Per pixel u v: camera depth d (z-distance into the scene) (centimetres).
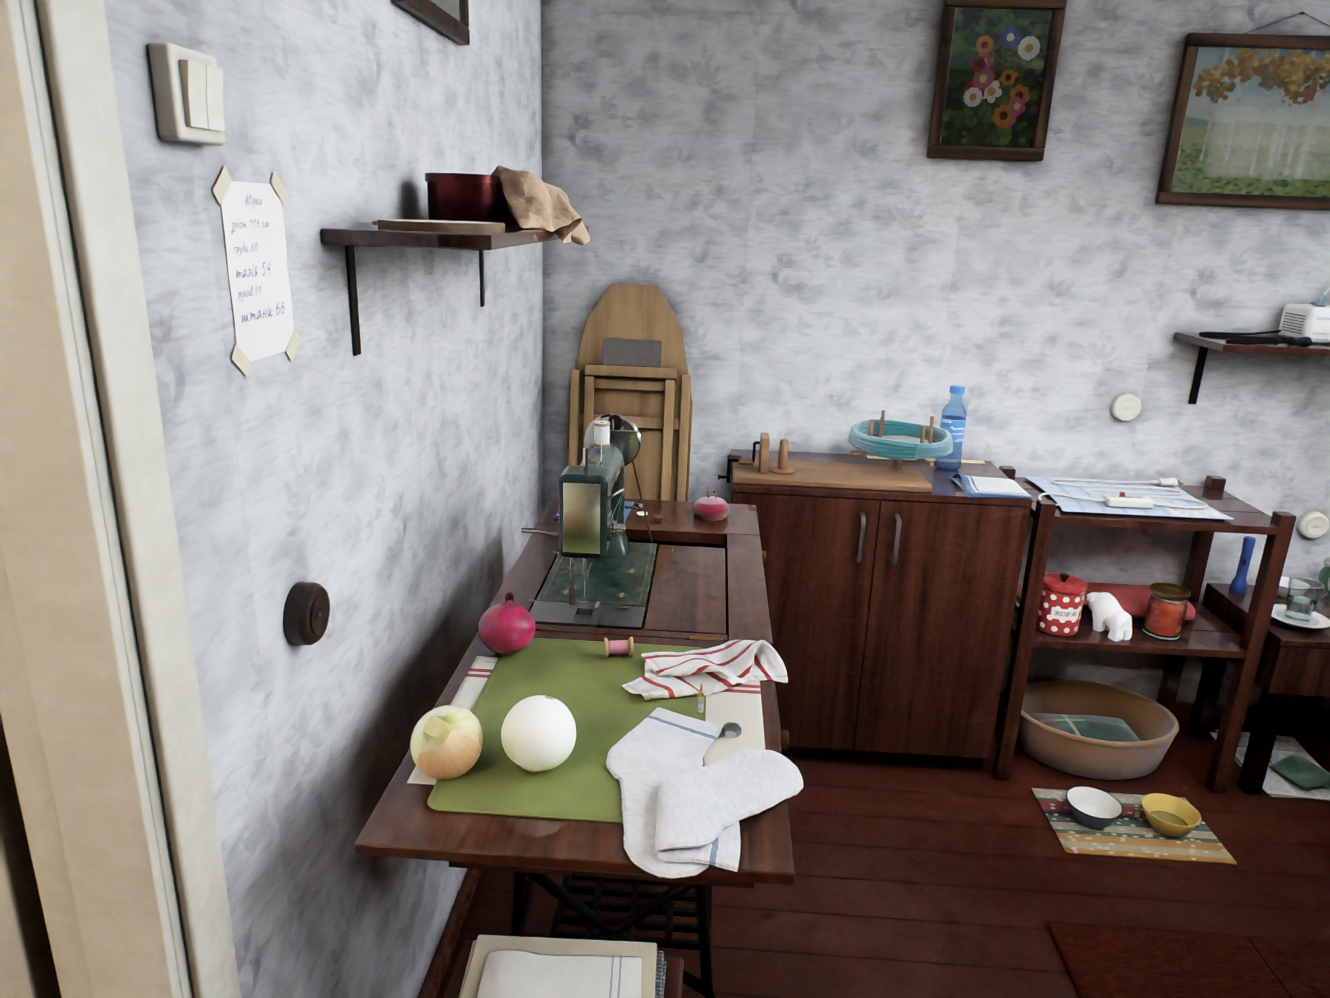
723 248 232.7
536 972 112.7
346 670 118.2
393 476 132.2
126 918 79.4
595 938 139.9
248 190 87.7
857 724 230.1
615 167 228.3
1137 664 260.4
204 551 83.3
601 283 237.2
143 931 79.7
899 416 243.0
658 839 89.0
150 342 72.1
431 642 154.9
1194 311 230.4
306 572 104.8
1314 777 233.7
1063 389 238.2
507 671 123.8
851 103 220.6
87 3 63.1
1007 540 213.1
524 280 215.0
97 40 64.3
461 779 100.2
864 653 224.1
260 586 94.1
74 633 71.1
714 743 108.9
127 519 70.6
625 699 117.7
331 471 110.4
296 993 107.7
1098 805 219.8
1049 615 223.0
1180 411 238.1
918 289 232.8
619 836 92.2
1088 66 215.1
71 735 74.0
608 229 233.0
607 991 110.5
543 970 113.2
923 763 238.0
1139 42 213.0
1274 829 217.2
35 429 66.1
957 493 212.6
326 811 113.9
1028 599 217.7
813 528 215.1
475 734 99.5
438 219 129.5
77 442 66.2
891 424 232.7
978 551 214.3
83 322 65.8
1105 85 216.1
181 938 82.6
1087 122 218.8
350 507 116.8
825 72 218.9
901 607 219.8
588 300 238.7
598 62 221.3
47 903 81.0
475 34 163.5
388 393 128.5
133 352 70.0
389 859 138.7
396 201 127.9
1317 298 227.7
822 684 227.3
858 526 214.2
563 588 151.5
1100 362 235.6
